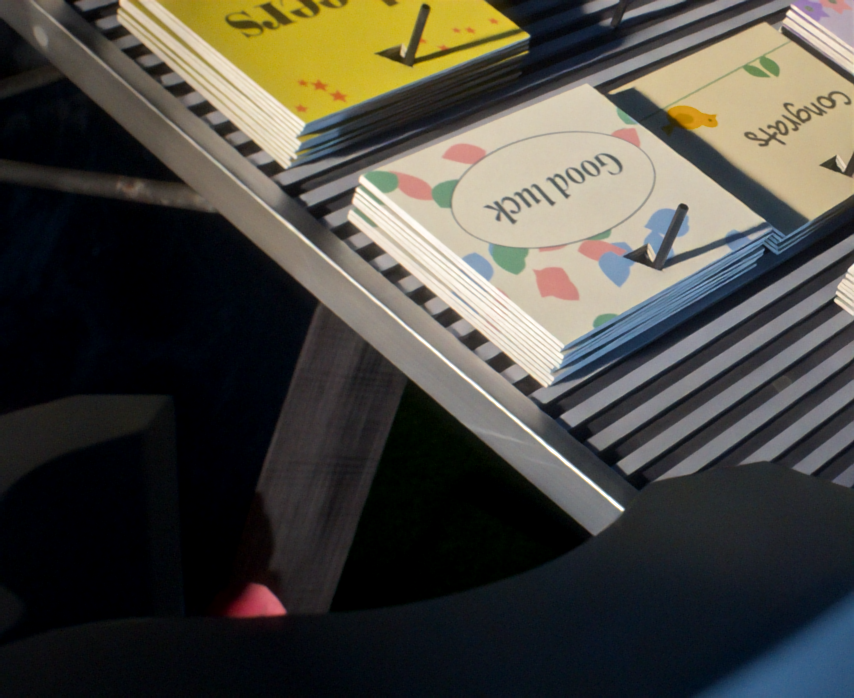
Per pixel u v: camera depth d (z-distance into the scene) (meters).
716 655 0.157
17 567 0.179
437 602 0.162
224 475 0.935
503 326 0.396
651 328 0.424
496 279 0.396
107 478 0.198
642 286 0.413
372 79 0.431
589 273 0.410
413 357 0.394
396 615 0.159
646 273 0.417
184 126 0.413
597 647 0.157
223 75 0.419
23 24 0.431
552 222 0.418
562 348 0.390
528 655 0.154
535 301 0.396
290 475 0.983
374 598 2.824
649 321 0.420
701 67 0.506
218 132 0.420
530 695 0.148
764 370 0.428
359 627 0.157
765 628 0.164
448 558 2.958
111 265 0.813
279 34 0.430
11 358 0.781
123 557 0.203
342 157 0.428
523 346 0.395
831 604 0.175
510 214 0.415
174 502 0.230
